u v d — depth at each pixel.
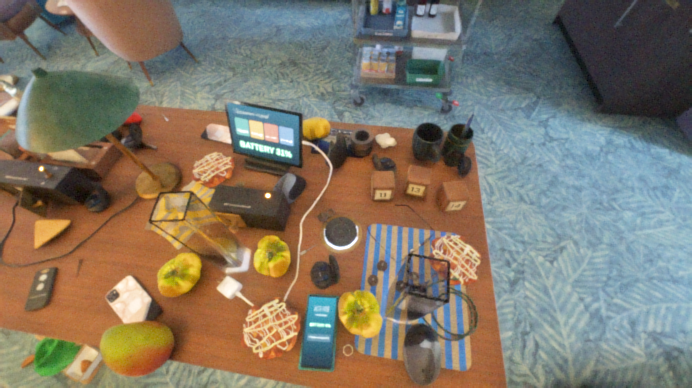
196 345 0.597
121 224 0.762
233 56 2.783
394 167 0.814
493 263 1.582
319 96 2.414
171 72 2.665
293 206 0.778
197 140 0.926
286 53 2.787
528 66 2.565
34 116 0.513
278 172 0.829
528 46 2.739
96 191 0.825
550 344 1.358
